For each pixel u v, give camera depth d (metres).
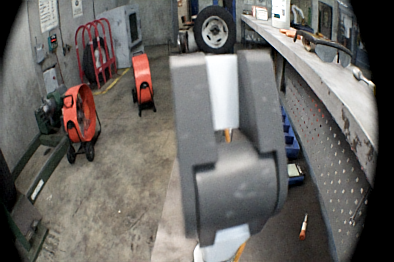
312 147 0.657
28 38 2.250
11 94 2.008
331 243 0.388
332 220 0.425
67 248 1.266
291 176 0.596
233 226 0.136
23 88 2.339
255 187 0.127
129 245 1.371
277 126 0.132
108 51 4.652
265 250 0.448
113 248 1.339
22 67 2.231
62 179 1.945
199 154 0.128
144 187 1.854
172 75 0.133
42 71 2.862
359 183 0.299
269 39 0.515
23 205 1.343
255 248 0.460
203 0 6.161
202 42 3.892
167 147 2.309
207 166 0.133
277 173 0.130
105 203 1.701
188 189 0.125
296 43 0.407
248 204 0.127
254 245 0.468
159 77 4.186
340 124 0.168
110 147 2.389
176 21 6.389
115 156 2.244
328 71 0.243
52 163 2.034
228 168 0.131
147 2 6.496
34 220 1.257
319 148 0.590
